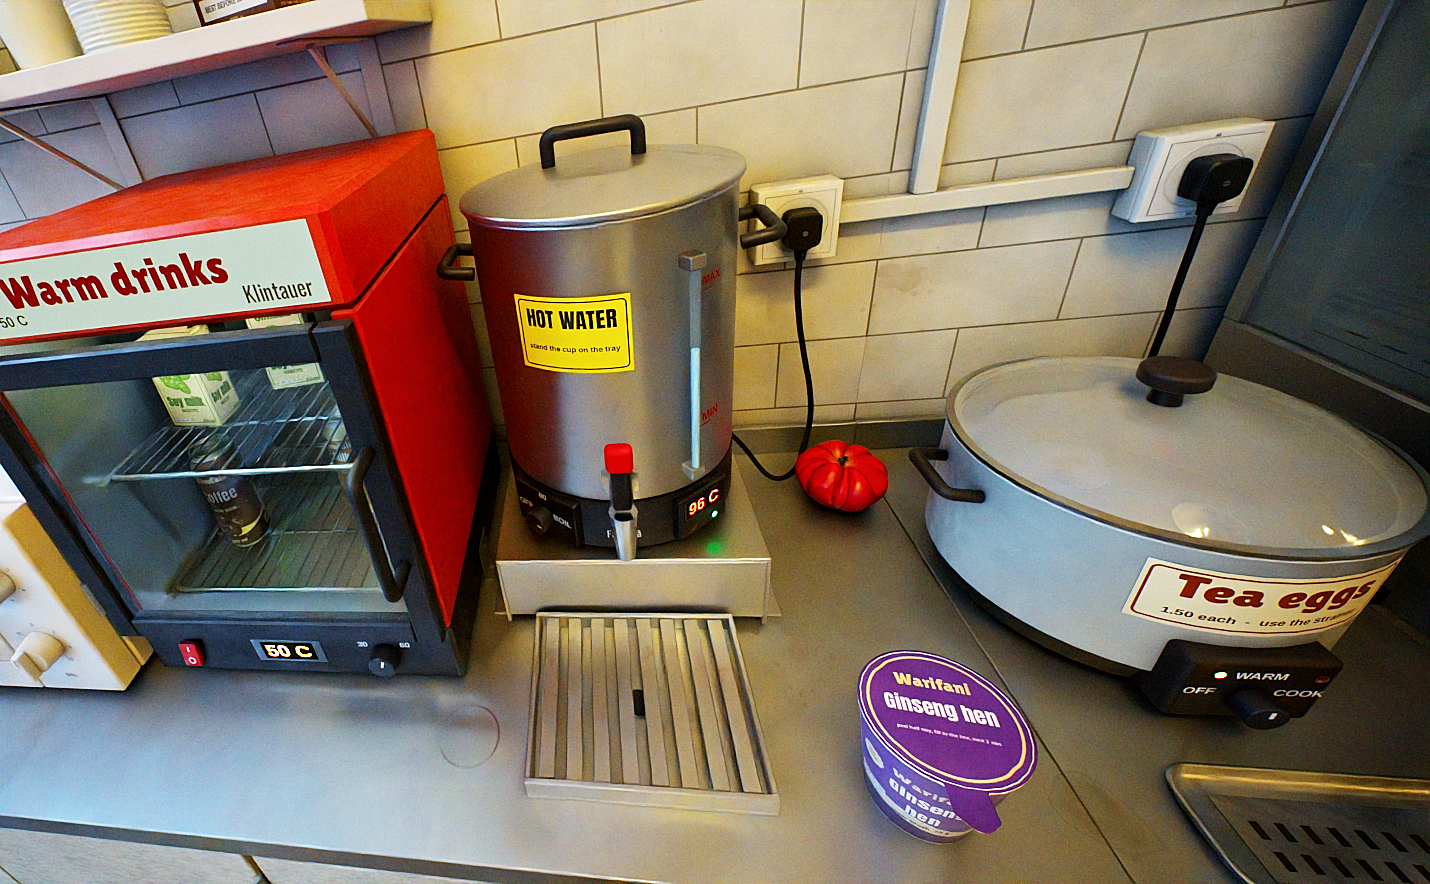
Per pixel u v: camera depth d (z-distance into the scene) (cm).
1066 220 63.9
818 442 80.8
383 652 58.5
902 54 58.9
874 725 41.4
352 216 41.8
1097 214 63.2
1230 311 62.5
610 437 53.2
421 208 58.8
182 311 43.1
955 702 41.7
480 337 81.9
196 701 64.9
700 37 60.7
